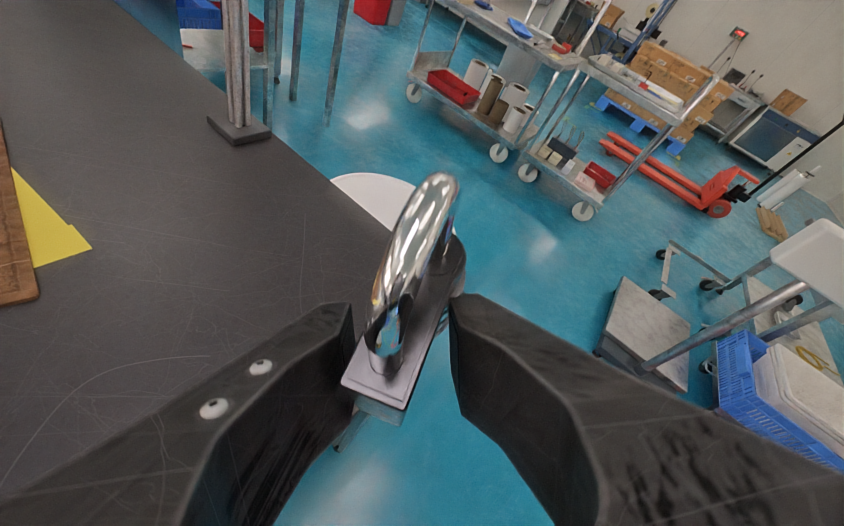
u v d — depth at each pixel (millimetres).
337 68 1726
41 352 249
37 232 302
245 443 55
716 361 1561
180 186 389
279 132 1757
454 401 1135
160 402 254
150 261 321
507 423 72
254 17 1926
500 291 1560
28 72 421
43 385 238
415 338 77
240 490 54
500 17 2167
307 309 345
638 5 6010
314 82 2239
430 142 2259
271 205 419
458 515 926
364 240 435
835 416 1455
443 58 2626
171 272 321
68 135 381
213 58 1312
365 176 763
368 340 55
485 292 1522
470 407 83
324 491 858
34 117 381
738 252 2905
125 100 449
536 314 1544
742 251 2953
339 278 383
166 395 258
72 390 241
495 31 1971
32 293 268
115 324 277
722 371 1501
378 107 2325
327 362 76
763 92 5637
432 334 80
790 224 4086
